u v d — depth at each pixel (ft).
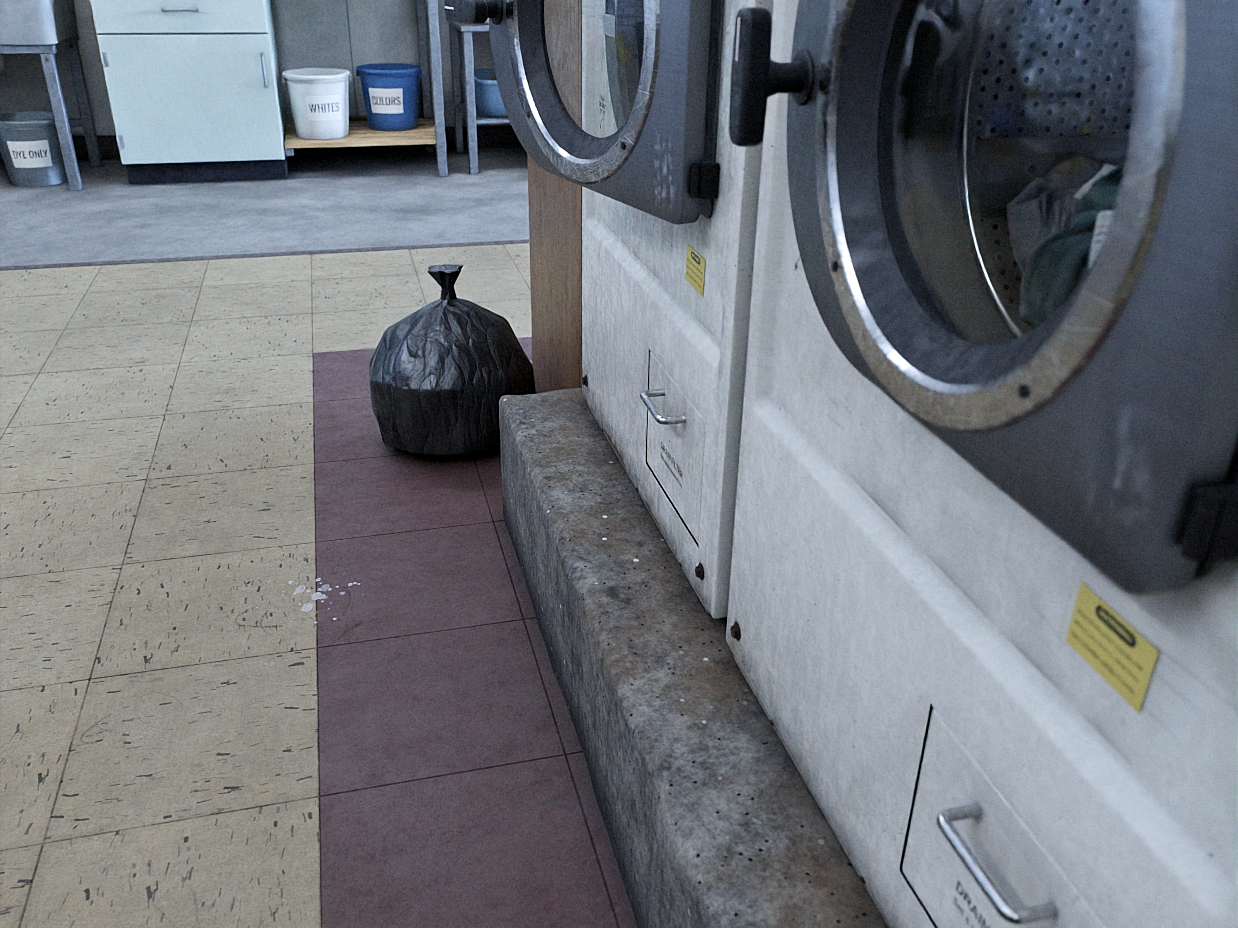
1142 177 1.481
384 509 6.268
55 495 6.345
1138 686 1.778
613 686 3.694
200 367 8.182
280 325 9.055
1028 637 2.071
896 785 2.592
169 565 5.686
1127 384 1.570
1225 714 1.602
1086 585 1.885
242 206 12.738
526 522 5.300
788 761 3.313
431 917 3.711
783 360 3.109
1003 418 1.861
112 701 4.697
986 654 2.168
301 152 15.625
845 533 2.724
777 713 3.339
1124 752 1.833
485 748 4.474
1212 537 1.506
